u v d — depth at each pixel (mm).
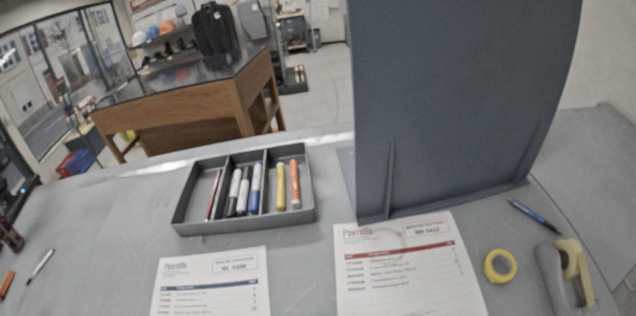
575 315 148
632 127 441
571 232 276
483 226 343
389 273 317
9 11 1015
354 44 220
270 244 383
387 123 283
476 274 285
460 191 389
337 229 391
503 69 241
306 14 4655
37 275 313
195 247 389
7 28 1084
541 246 260
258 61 1484
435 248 334
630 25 312
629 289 140
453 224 359
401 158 322
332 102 2762
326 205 434
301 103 2840
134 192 528
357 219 397
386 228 378
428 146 313
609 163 357
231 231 403
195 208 459
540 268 252
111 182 578
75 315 260
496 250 290
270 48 3016
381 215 396
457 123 292
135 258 372
